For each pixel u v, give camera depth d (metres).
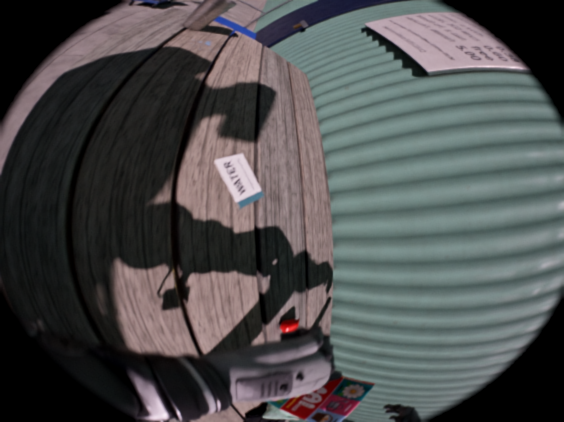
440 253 0.294
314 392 0.159
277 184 0.323
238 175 0.260
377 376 0.268
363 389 0.131
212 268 0.209
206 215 0.216
